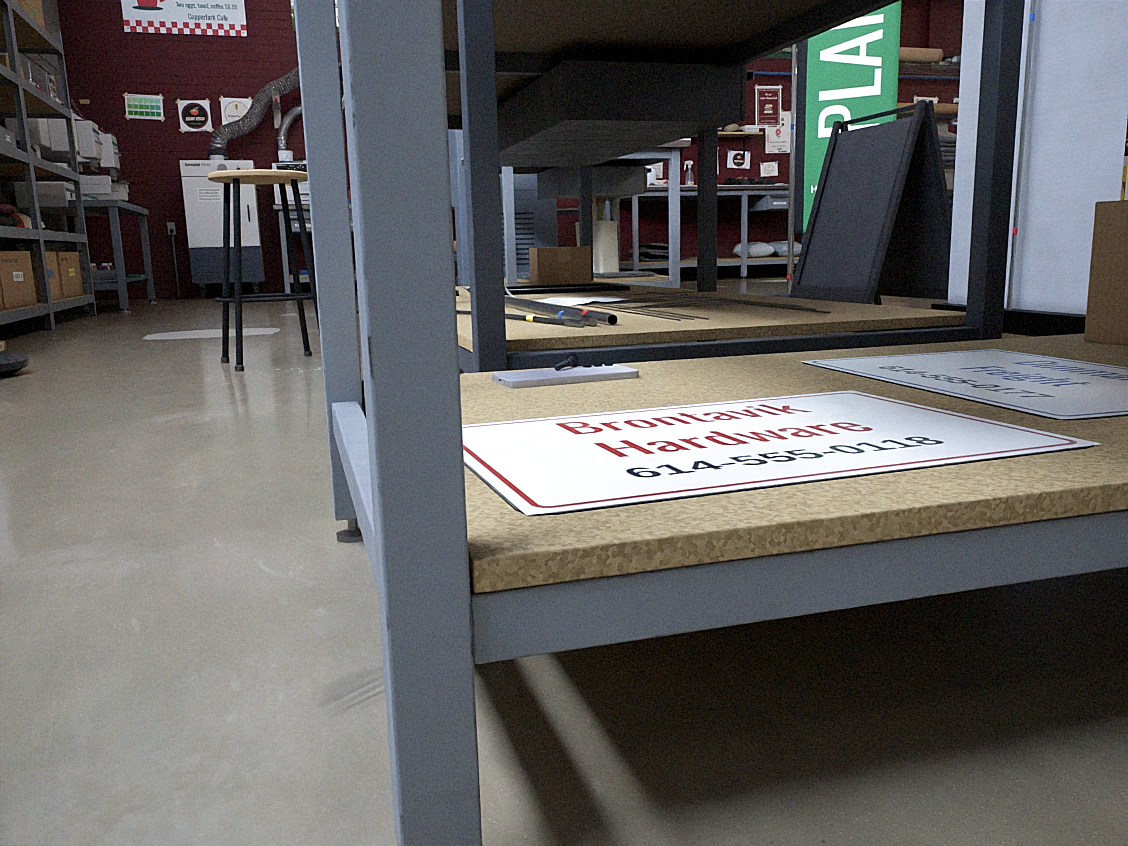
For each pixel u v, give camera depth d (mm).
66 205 6021
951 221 3856
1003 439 719
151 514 1317
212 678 799
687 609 521
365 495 689
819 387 1008
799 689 750
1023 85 3228
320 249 1088
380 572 478
